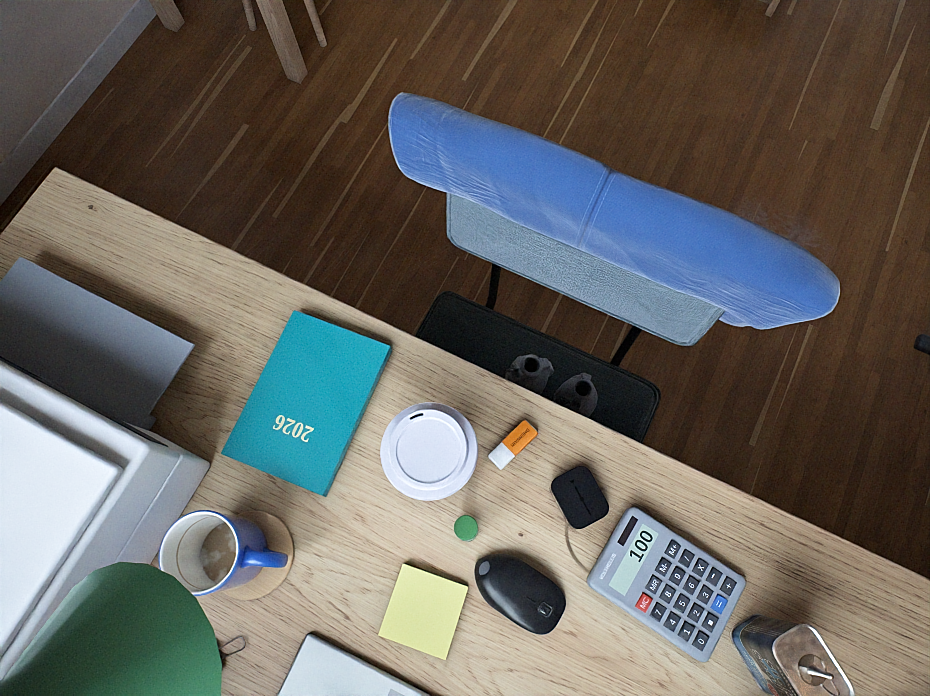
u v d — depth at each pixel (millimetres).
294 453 730
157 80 1828
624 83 1803
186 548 669
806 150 1726
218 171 1731
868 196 1679
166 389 775
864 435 1484
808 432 1488
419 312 1595
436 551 712
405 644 674
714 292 732
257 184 1716
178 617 352
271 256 1650
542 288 1610
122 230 844
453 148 731
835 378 1527
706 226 676
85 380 736
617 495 728
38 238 842
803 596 692
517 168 715
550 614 677
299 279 1628
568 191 705
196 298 812
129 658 329
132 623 340
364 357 765
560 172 700
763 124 1754
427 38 1862
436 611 684
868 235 1644
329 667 667
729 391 1521
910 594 692
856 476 1455
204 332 797
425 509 727
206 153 1749
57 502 570
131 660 329
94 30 1749
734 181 1699
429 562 709
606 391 1064
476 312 1112
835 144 1730
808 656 579
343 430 738
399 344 789
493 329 1100
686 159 1722
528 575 681
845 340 1557
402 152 772
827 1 1884
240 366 783
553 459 742
